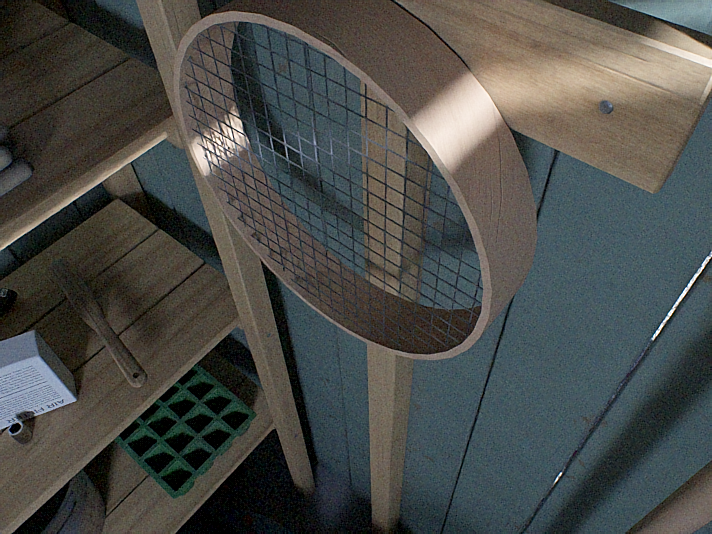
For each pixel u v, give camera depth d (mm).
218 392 1192
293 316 1004
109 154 572
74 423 797
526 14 309
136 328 881
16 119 606
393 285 621
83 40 687
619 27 285
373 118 474
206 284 925
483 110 350
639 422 579
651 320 484
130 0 700
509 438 776
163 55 539
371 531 1451
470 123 344
